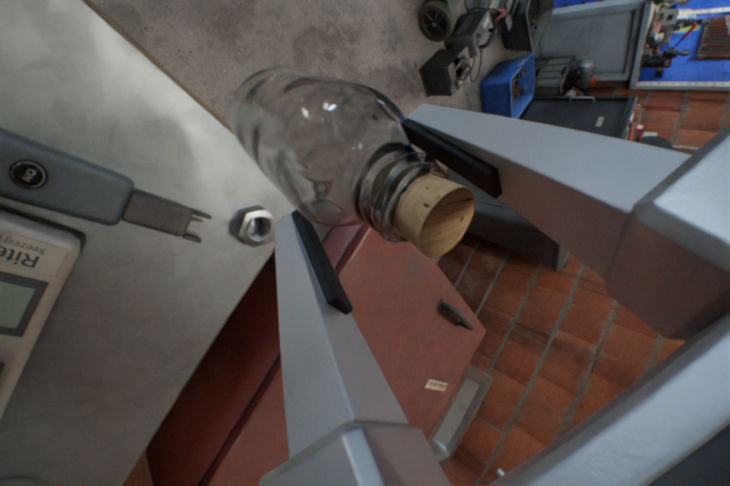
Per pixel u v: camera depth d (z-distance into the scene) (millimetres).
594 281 1736
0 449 151
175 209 177
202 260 215
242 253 238
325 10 1058
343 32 1144
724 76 1790
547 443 1488
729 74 1777
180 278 207
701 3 2133
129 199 158
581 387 1525
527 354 1749
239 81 934
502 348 1841
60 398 170
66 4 122
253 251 244
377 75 1345
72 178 134
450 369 694
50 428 170
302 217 71
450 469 1442
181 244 201
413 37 1427
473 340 758
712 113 1775
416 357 515
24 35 116
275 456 318
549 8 2037
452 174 1984
